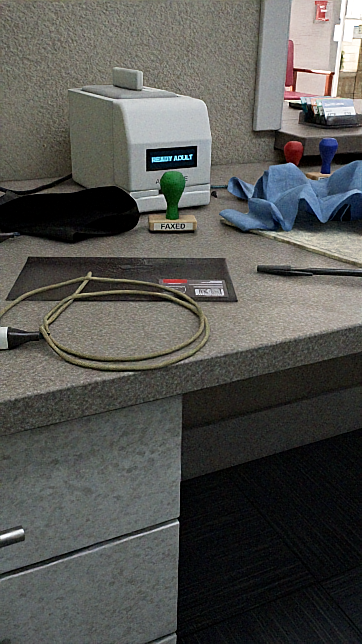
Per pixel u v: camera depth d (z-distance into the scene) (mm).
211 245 782
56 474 525
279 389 1561
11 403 456
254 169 1209
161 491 585
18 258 724
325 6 5926
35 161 1090
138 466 561
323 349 574
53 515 541
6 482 507
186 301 620
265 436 1584
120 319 579
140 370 496
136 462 558
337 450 1642
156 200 896
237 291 647
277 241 802
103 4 1040
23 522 530
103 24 1052
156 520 596
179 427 564
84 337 544
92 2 1031
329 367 1609
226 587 1232
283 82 1238
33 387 468
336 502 1461
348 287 663
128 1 1055
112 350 524
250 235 823
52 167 1107
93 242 783
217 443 1521
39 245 768
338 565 1289
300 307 613
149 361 508
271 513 1423
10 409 458
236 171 1189
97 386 483
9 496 513
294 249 774
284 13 1169
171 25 1101
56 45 1033
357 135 1243
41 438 505
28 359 507
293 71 5866
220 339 546
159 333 554
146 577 621
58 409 475
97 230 796
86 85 1078
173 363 507
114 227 831
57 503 537
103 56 1072
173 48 1119
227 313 596
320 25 6013
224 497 1468
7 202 788
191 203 926
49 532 546
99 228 814
